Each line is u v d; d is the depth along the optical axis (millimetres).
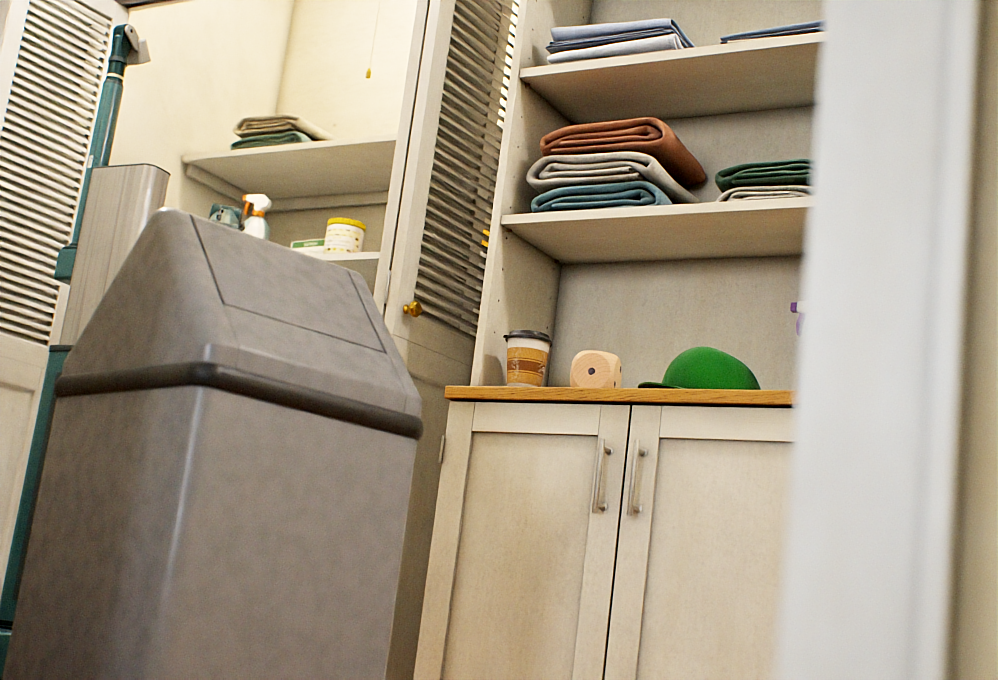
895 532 677
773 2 2744
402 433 1751
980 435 687
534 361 2502
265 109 4640
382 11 4560
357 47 4576
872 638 670
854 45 754
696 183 2696
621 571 2235
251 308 1668
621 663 2195
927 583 659
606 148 2568
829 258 730
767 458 2167
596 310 2769
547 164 2641
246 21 4557
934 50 730
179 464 1538
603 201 2534
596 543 2269
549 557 2314
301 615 1622
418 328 2745
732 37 2501
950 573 661
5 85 3541
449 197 2970
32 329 3614
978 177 721
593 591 2250
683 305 2675
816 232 738
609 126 2580
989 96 729
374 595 1704
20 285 3589
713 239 2546
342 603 1667
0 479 3504
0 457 3505
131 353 1677
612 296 2759
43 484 1760
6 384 3532
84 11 3852
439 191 2908
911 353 696
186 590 1513
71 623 1623
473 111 2929
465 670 2340
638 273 2742
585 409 2343
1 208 3548
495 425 2425
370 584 1701
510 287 2647
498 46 3017
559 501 2331
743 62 2491
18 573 3021
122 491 1612
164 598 1503
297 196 4500
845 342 714
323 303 1799
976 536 676
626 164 2538
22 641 1699
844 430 703
